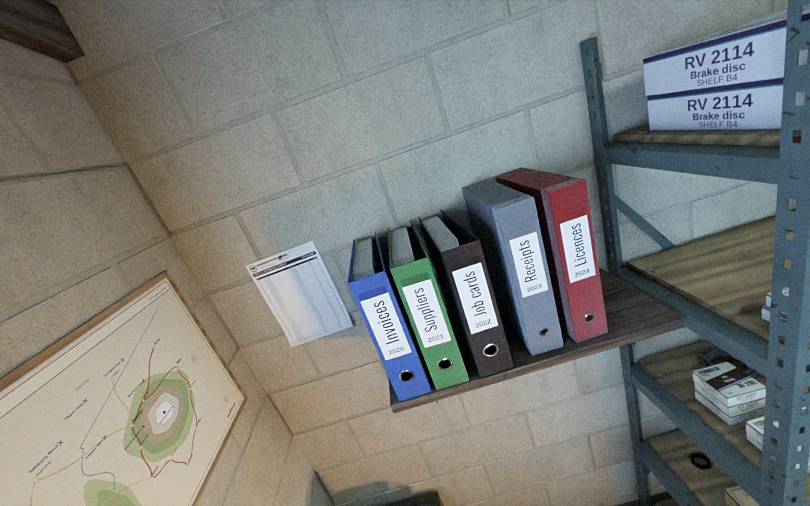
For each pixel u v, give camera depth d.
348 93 0.784
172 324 0.780
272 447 1.005
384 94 0.788
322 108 0.793
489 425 1.154
